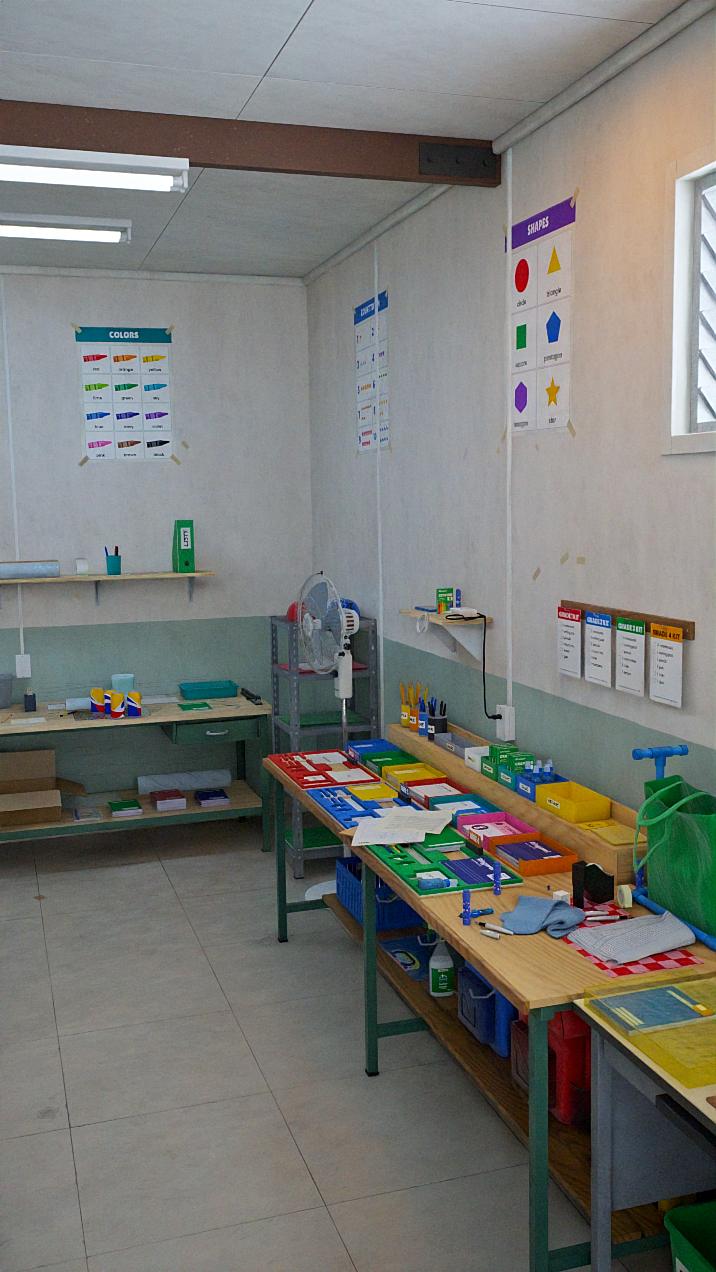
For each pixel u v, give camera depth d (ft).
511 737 13.358
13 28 9.661
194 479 20.549
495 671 13.807
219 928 16.018
